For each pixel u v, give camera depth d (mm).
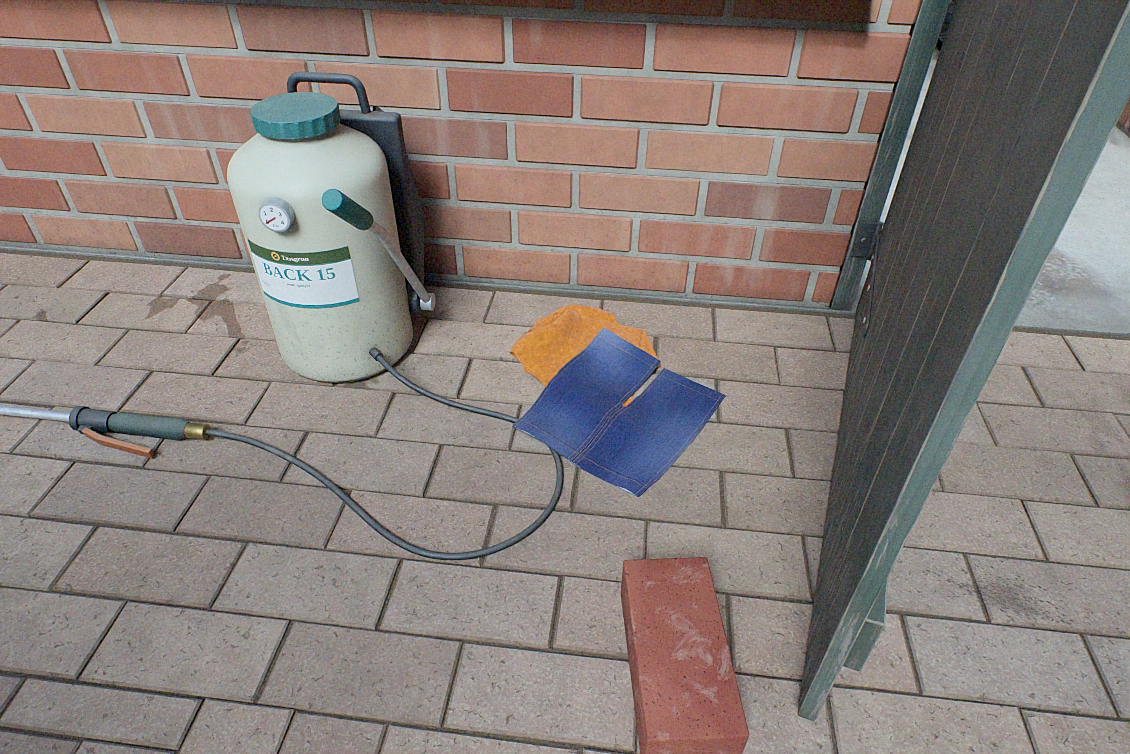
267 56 1269
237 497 1079
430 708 844
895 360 775
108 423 1154
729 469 1133
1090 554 1018
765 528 1047
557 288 1505
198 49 1276
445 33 1205
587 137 1289
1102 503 1088
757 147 1266
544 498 1082
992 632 926
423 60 1241
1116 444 1179
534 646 907
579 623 928
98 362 1319
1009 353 1358
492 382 1280
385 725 832
